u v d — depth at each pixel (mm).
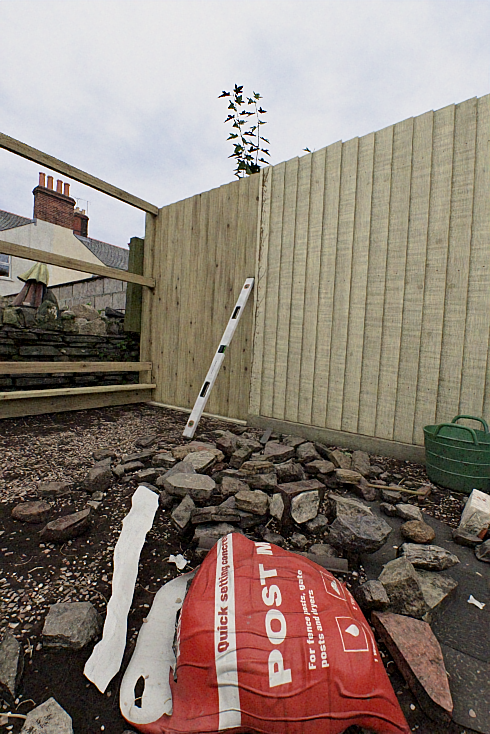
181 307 2783
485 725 434
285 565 567
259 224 2234
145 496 936
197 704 430
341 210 1895
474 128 1478
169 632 585
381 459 1682
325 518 987
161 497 1081
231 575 543
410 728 437
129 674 499
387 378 1752
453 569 792
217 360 2059
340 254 1903
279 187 2142
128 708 447
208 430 2128
